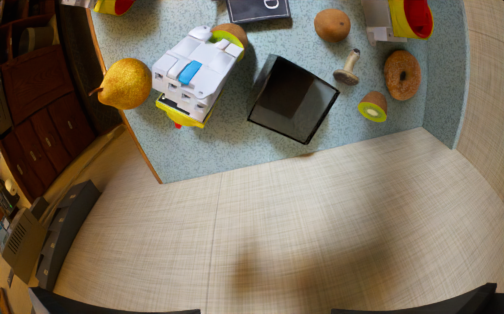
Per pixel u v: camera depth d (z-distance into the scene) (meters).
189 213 0.264
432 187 0.173
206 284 0.166
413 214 0.159
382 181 0.217
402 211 0.169
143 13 0.173
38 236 0.227
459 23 0.082
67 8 0.543
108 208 0.321
